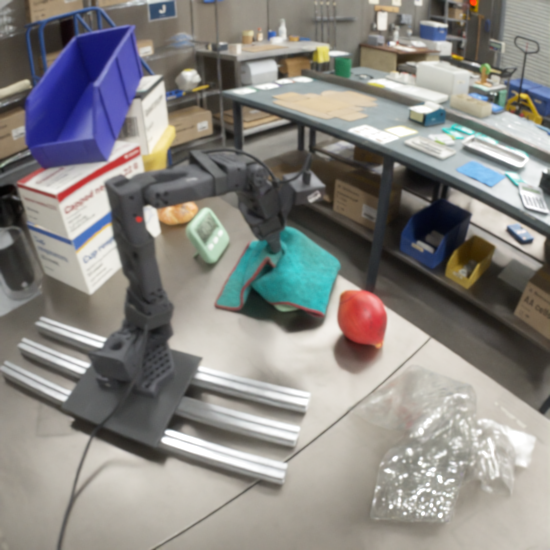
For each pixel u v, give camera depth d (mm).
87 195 627
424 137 1794
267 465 435
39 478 417
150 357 530
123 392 503
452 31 6330
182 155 3759
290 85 2505
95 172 627
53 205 587
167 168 497
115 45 722
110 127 642
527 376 1739
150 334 539
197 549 368
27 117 569
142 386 493
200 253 731
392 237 2138
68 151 603
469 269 1874
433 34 5309
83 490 414
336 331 620
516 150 1723
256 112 4117
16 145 2557
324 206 2384
